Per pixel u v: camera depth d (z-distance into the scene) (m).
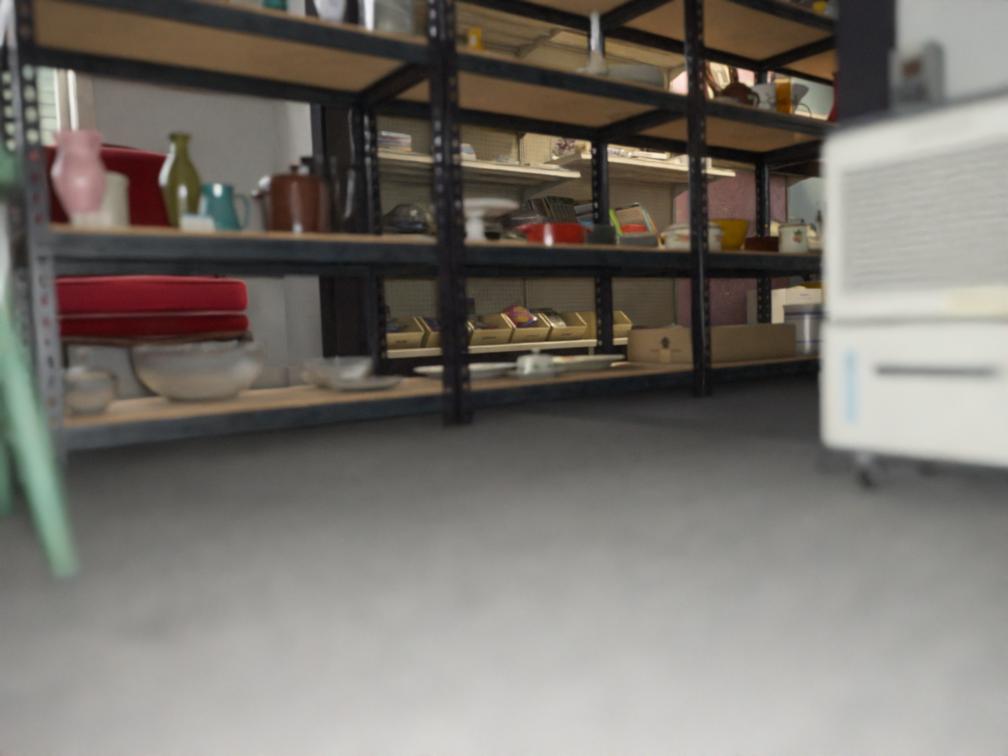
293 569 0.847
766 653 0.589
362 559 0.875
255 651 0.629
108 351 3.375
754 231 5.716
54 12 1.676
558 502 1.120
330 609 0.719
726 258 2.621
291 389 2.182
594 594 0.733
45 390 1.507
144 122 3.426
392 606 0.721
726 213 5.532
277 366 3.800
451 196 2.007
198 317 2.748
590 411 2.274
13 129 1.847
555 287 4.686
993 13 1.236
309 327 3.581
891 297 1.030
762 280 3.447
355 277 3.385
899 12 1.354
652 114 2.657
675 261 2.485
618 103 2.547
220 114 3.608
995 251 0.925
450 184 2.004
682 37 3.052
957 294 0.963
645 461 1.424
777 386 2.861
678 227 2.675
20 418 0.833
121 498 1.265
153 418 1.621
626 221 4.489
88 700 0.553
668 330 2.776
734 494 1.128
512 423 2.060
